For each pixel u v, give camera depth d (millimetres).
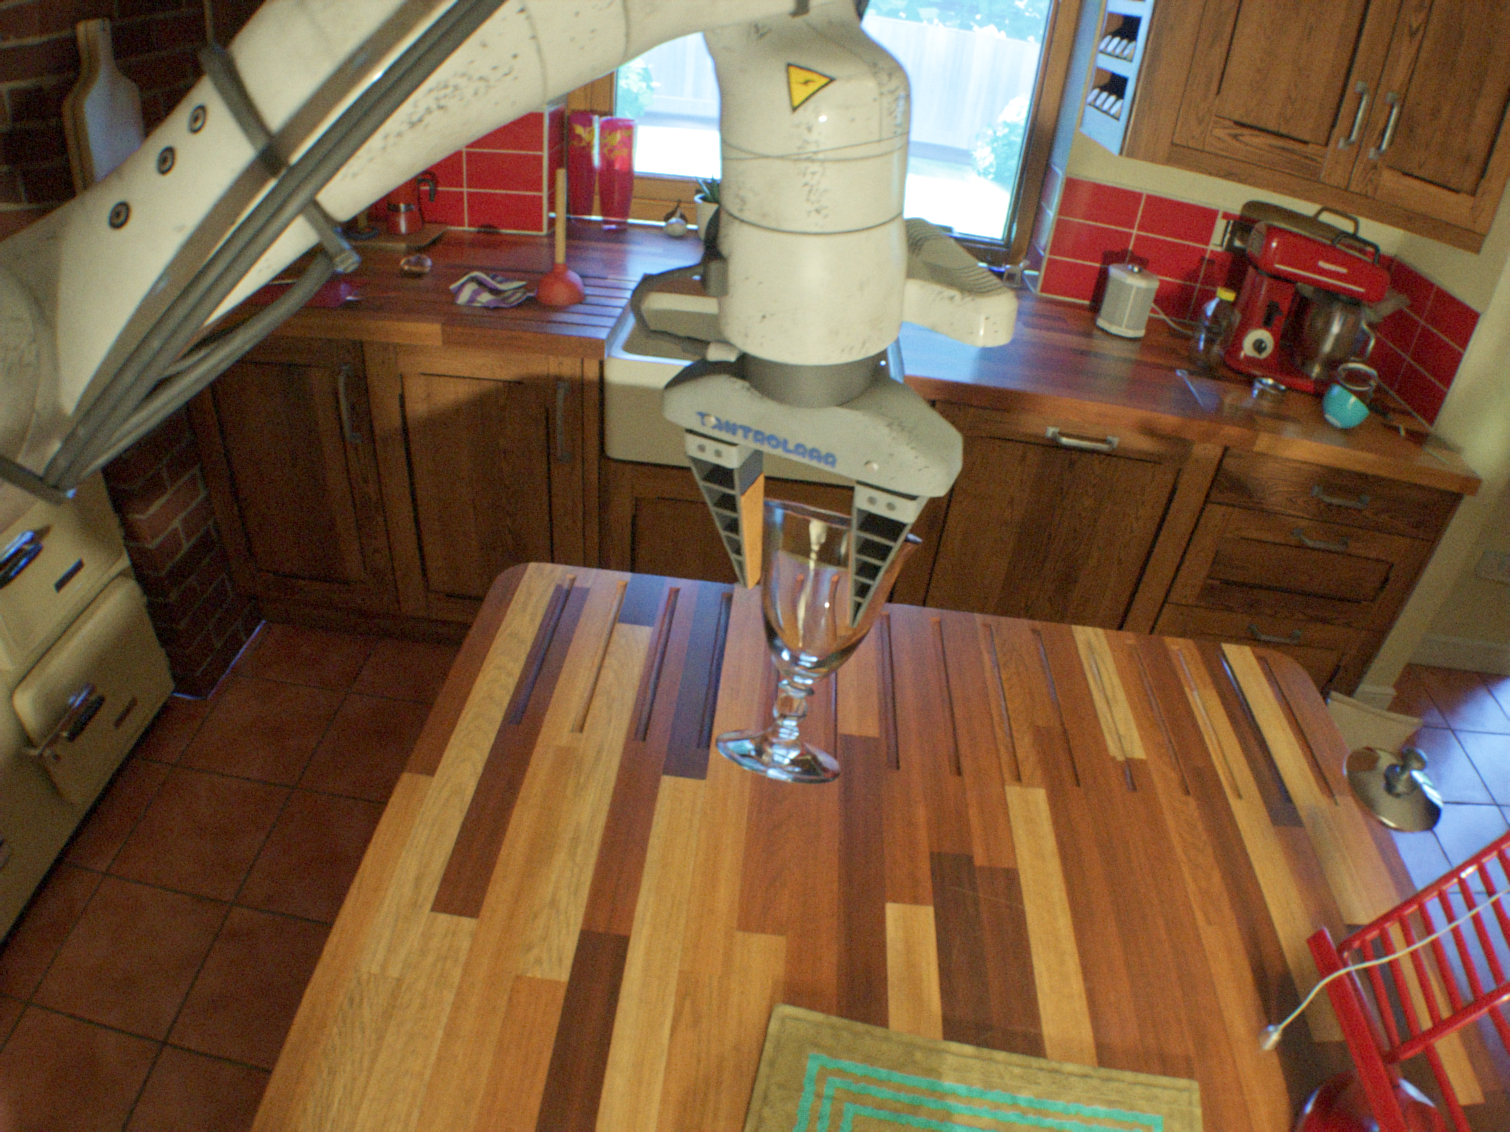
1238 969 740
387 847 755
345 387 1791
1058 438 1758
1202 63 1583
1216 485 1829
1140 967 738
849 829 834
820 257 312
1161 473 1831
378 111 144
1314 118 1625
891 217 315
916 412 379
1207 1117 628
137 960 1487
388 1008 638
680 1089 621
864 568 443
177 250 213
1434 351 1917
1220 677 1072
